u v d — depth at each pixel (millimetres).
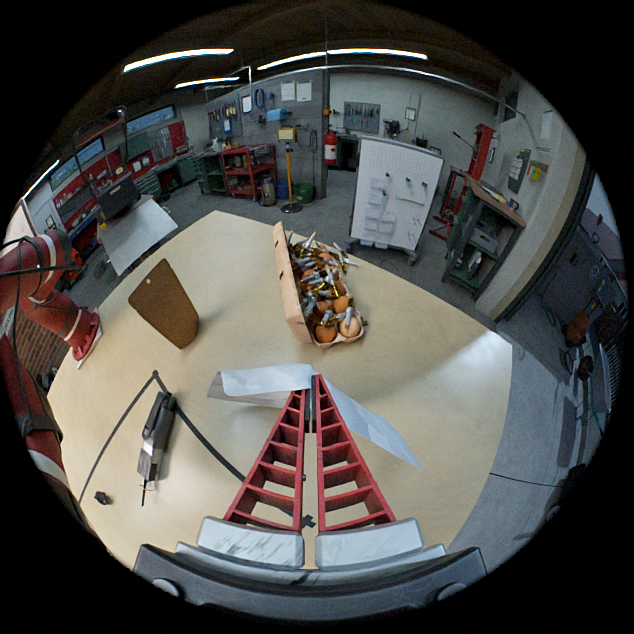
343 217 2201
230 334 414
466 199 1277
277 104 1552
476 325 418
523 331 1227
